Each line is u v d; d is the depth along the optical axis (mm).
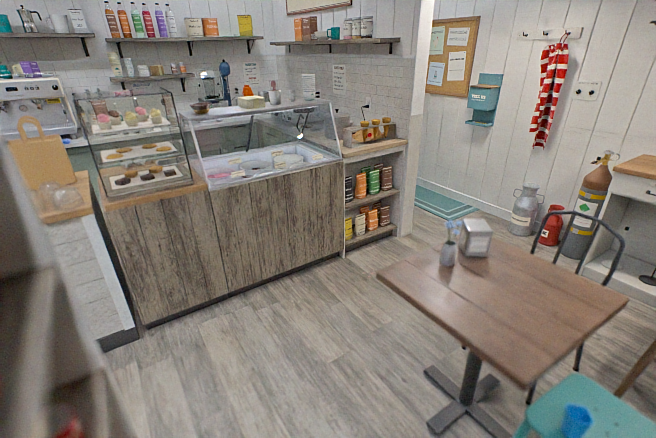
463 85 3461
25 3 3010
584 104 2671
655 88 2325
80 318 866
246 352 2061
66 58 3274
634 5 2307
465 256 1563
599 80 2557
